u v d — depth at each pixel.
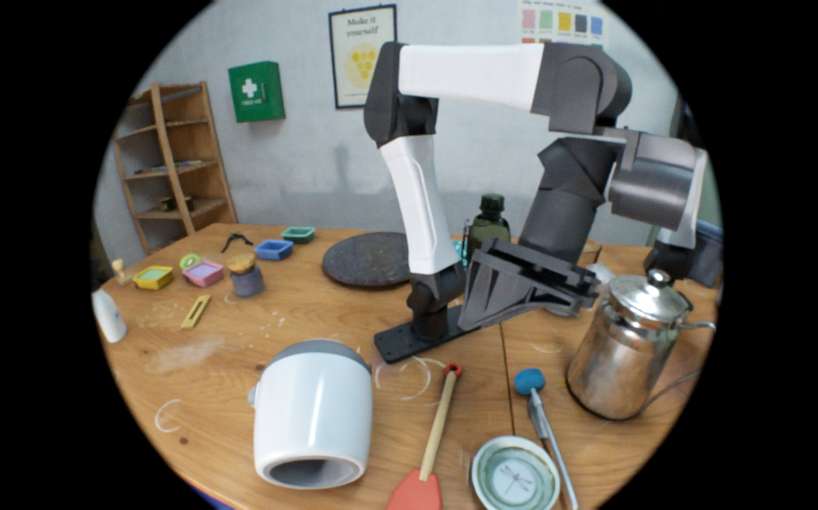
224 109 1.766
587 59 0.182
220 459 0.301
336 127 1.692
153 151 1.936
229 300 0.615
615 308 0.312
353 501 0.270
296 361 0.285
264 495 0.269
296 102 1.664
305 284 0.672
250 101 1.588
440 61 0.286
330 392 0.265
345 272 0.661
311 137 1.749
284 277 0.704
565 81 0.192
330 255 0.745
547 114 0.217
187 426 0.336
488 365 0.440
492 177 1.647
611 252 0.785
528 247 0.242
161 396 0.375
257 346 0.485
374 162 1.746
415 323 0.479
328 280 0.687
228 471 0.288
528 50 0.209
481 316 0.271
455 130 1.571
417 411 0.372
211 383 0.407
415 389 0.404
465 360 0.451
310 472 0.279
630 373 0.298
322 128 1.710
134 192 1.820
